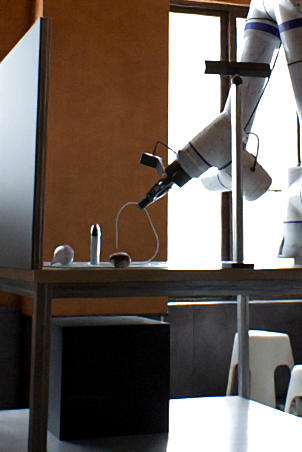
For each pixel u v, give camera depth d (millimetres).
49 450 2483
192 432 2730
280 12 2732
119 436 2671
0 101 2472
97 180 4418
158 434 2700
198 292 2047
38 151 1967
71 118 4429
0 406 4291
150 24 4680
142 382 2731
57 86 4434
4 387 4314
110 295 1974
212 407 3168
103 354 2705
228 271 2073
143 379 2734
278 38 2826
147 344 2759
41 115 1984
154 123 4584
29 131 2042
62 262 2506
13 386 4329
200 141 2535
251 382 4252
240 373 3416
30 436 1866
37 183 1952
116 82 4551
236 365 4761
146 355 2751
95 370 2687
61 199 4335
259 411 3089
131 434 2690
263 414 3032
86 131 4445
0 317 4368
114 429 2675
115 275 1976
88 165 4416
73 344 2679
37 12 4598
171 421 2907
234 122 2187
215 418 2959
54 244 4282
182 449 2495
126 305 4353
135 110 4559
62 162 4371
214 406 3188
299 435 2685
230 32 5220
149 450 2483
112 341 2722
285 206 2829
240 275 2081
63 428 2623
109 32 4588
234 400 3317
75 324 2760
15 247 2097
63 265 2326
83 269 1954
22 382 4348
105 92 4519
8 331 4369
